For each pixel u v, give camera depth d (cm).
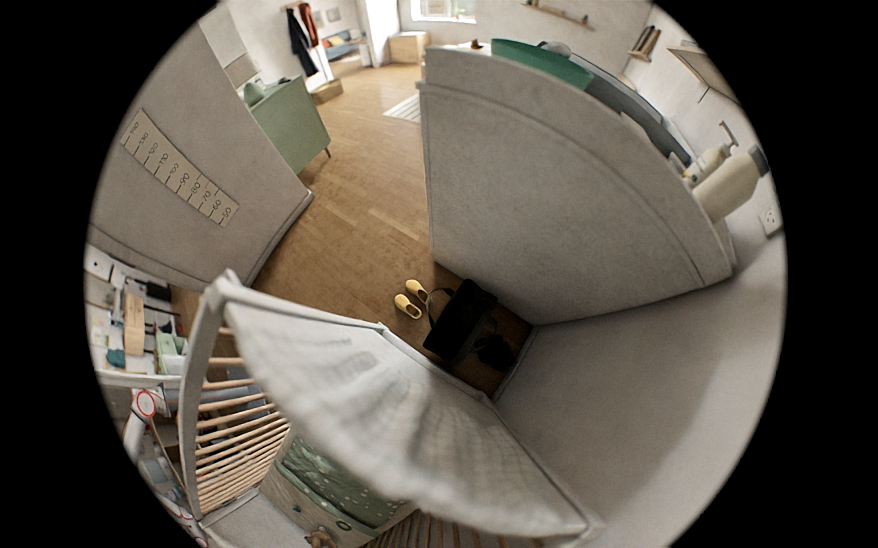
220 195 58.8
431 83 23.5
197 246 57.1
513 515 9.9
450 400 47.6
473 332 93.9
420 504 10.2
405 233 115.8
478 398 82.4
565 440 32.9
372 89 178.6
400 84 179.5
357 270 110.1
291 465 42.5
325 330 36.2
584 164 21.9
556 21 66.8
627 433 18.7
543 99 17.2
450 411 35.4
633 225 22.6
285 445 47.1
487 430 35.9
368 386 23.9
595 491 14.6
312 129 103.2
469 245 70.5
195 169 36.7
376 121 151.3
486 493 13.3
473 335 90.2
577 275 44.7
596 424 28.0
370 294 106.3
